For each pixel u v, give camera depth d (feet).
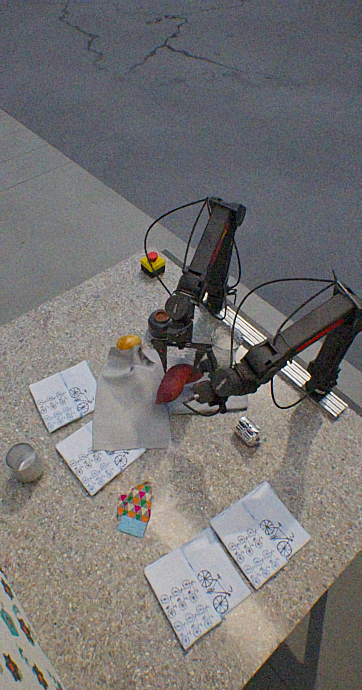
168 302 3.535
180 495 3.660
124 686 2.874
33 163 11.309
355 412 4.157
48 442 3.949
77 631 3.061
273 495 3.619
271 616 3.122
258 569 3.267
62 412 4.083
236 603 3.149
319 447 3.927
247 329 4.684
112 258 9.028
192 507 3.599
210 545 3.380
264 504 3.578
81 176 10.924
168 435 3.991
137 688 2.868
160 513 3.568
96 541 3.432
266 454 3.886
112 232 9.551
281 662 4.879
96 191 10.517
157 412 4.094
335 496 3.655
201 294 3.685
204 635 3.050
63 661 2.955
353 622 5.116
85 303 4.999
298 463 3.834
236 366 3.031
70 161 11.365
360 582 5.375
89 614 3.125
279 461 3.846
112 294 5.087
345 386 7.137
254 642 3.026
